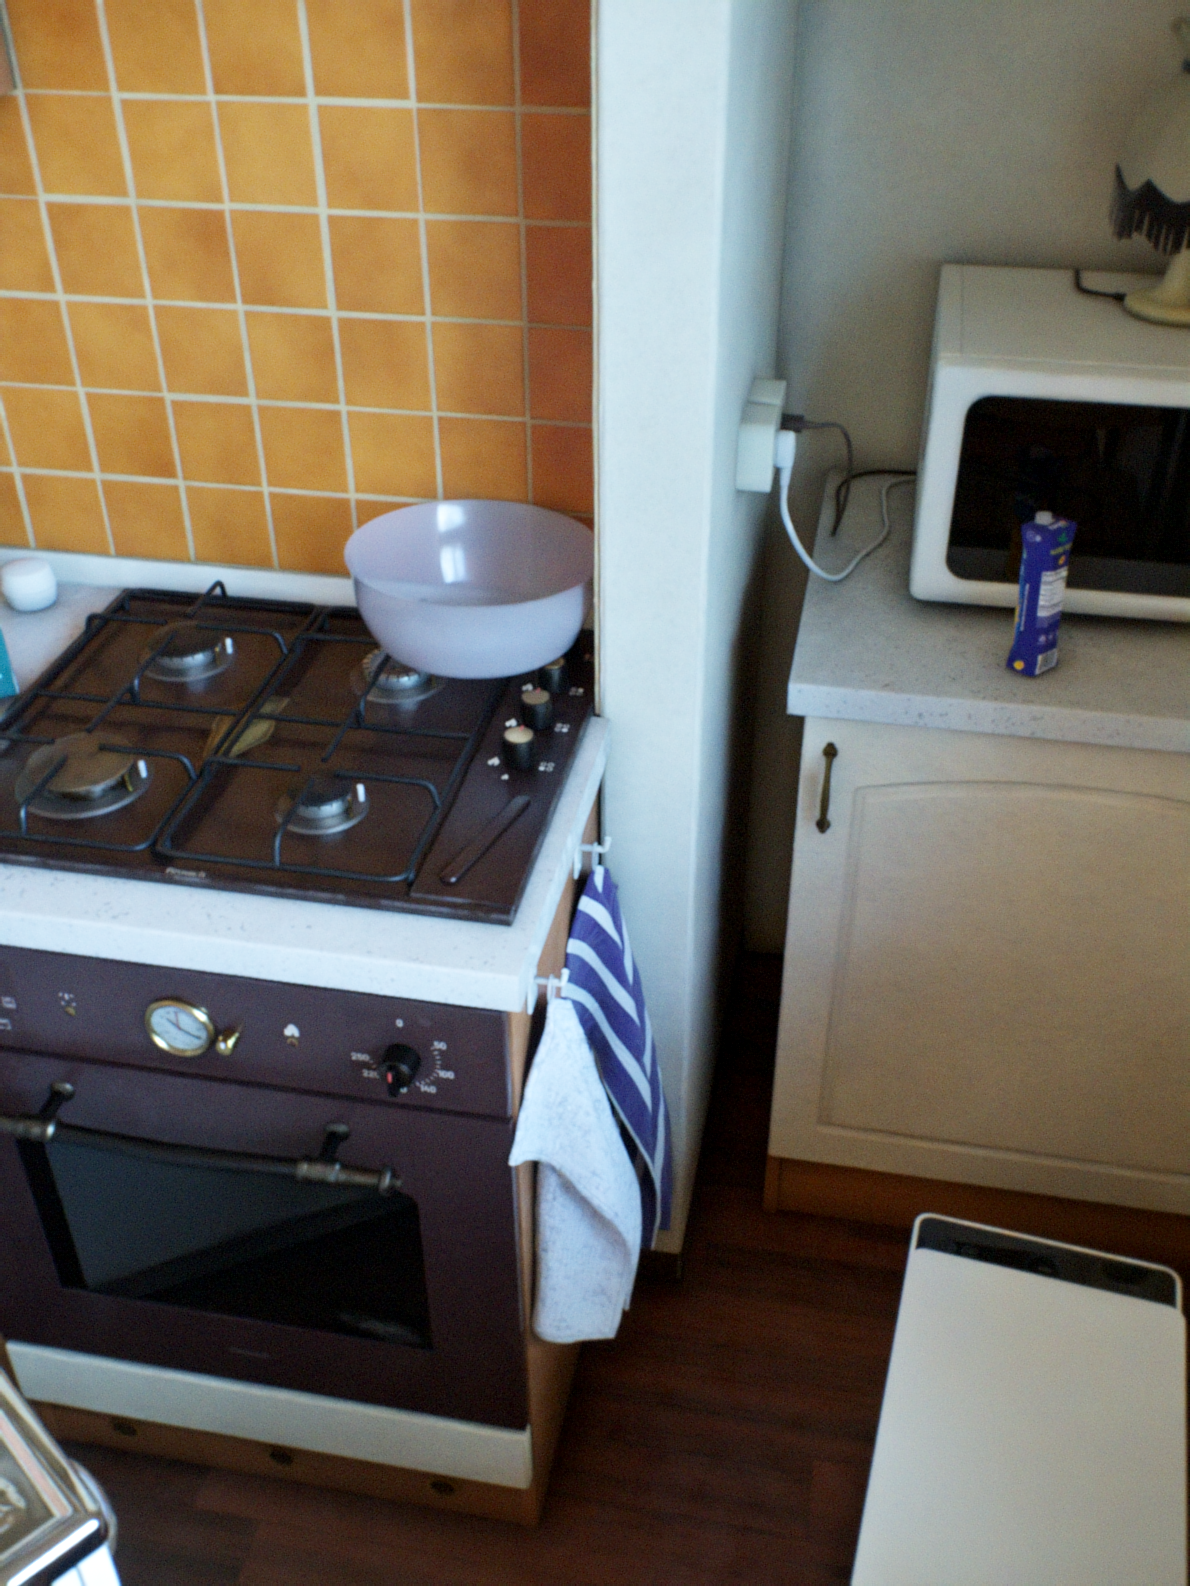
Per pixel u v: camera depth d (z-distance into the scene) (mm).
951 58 1764
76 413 1691
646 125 1225
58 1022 1391
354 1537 1739
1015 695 1583
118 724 1534
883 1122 1953
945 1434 1329
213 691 1585
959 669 1626
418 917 1291
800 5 1762
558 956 1486
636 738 1556
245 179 1508
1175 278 1670
